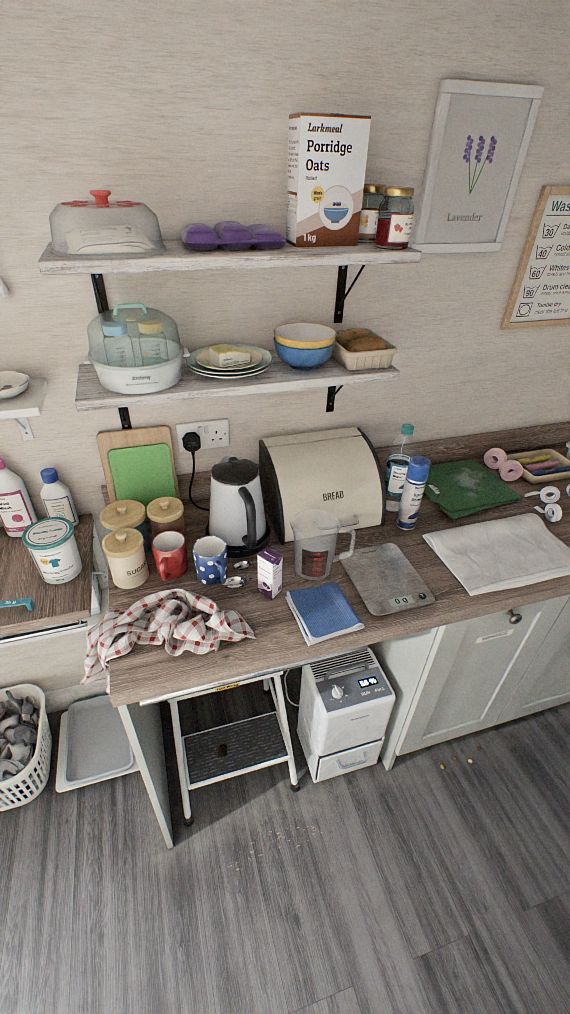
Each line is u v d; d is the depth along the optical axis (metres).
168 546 1.181
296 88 0.926
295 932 1.325
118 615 1.035
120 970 1.256
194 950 1.290
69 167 0.898
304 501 1.242
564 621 1.331
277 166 0.993
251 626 1.048
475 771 1.685
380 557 1.211
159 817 1.325
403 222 0.942
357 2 0.877
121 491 1.278
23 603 1.053
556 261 1.307
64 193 0.919
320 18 0.876
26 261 0.965
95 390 0.994
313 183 0.913
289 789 1.623
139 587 1.134
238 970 1.261
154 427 1.242
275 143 0.969
